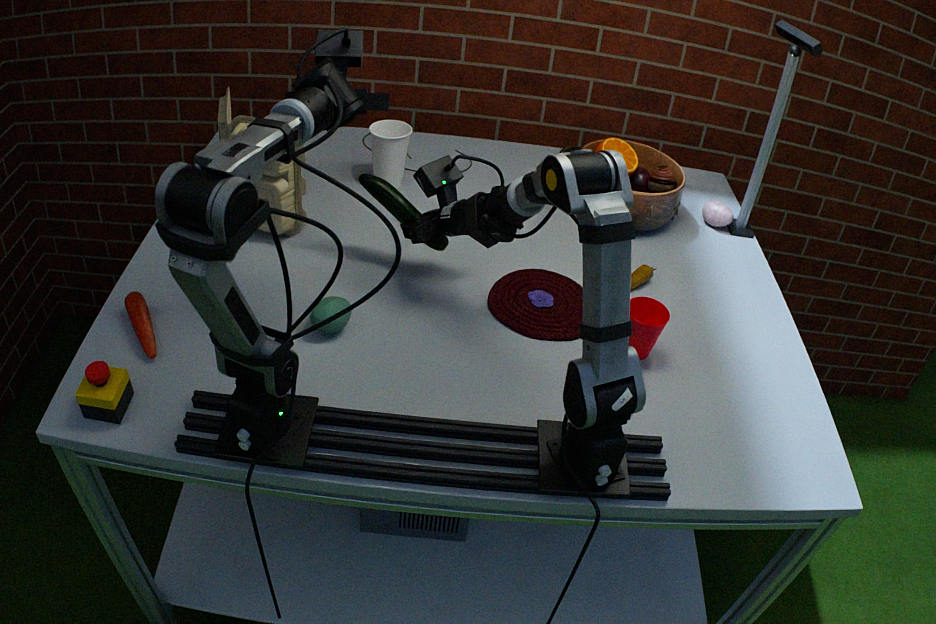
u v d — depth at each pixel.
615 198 0.838
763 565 1.888
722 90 1.737
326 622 1.448
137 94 1.818
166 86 1.803
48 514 1.776
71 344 2.302
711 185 1.719
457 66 1.755
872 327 2.240
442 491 0.967
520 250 1.410
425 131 1.886
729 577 1.856
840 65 1.635
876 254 2.036
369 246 1.374
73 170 1.987
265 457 0.945
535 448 1.039
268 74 1.783
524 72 1.756
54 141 1.915
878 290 2.131
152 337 1.097
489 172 1.635
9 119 1.829
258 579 1.507
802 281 2.133
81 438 0.956
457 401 1.096
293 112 0.771
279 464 0.944
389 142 1.439
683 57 1.688
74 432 0.962
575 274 1.368
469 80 1.780
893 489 2.121
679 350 1.230
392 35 1.704
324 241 1.375
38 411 2.055
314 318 1.143
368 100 0.982
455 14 1.659
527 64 1.740
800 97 1.719
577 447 0.946
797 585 1.833
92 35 1.685
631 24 1.642
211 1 1.638
